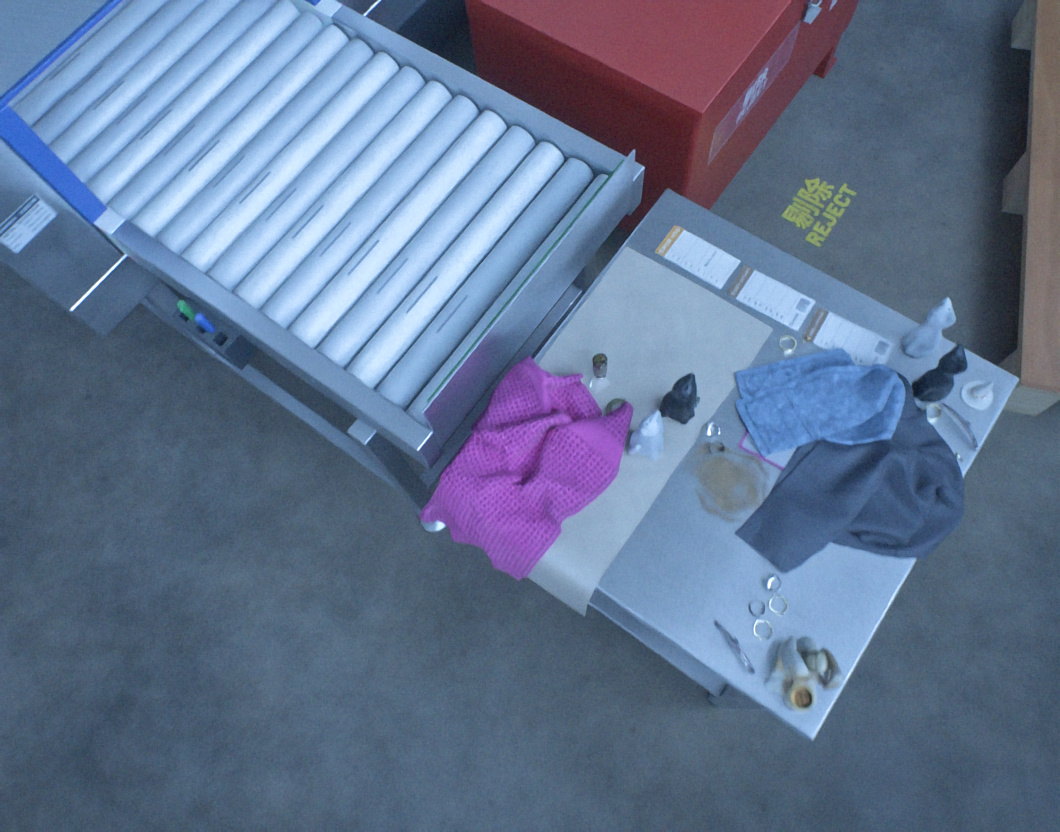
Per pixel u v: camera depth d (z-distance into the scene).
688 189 1.635
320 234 1.308
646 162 1.627
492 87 1.360
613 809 1.615
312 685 1.737
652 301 1.232
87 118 1.409
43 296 2.134
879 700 1.655
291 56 1.451
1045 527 1.756
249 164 1.356
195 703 1.740
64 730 1.737
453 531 1.240
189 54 1.446
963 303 1.958
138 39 1.469
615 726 1.669
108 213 1.318
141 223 1.323
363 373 1.201
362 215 1.301
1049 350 1.755
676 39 1.463
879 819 1.579
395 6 2.045
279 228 1.312
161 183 1.366
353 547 1.839
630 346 1.207
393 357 1.222
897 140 2.137
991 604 1.707
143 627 1.805
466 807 1.633
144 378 2.028
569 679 1.708
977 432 1.127
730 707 1.504
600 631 1.739
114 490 1.926
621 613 1.555
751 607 1.063
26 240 1.230
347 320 1.234
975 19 2.264
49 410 2.013
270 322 1.226
